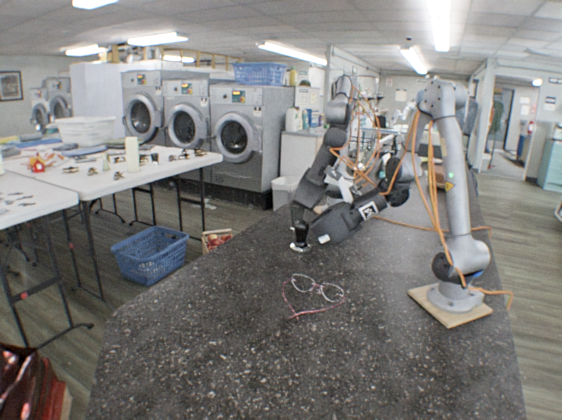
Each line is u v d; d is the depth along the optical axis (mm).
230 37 5822
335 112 923
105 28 4578
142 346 535
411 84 10652
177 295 687
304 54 7957
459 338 575
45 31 4346
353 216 856
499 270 2611
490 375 482
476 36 4136
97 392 431
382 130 6547
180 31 5163
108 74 5034
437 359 526
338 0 3197
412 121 733
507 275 2528
